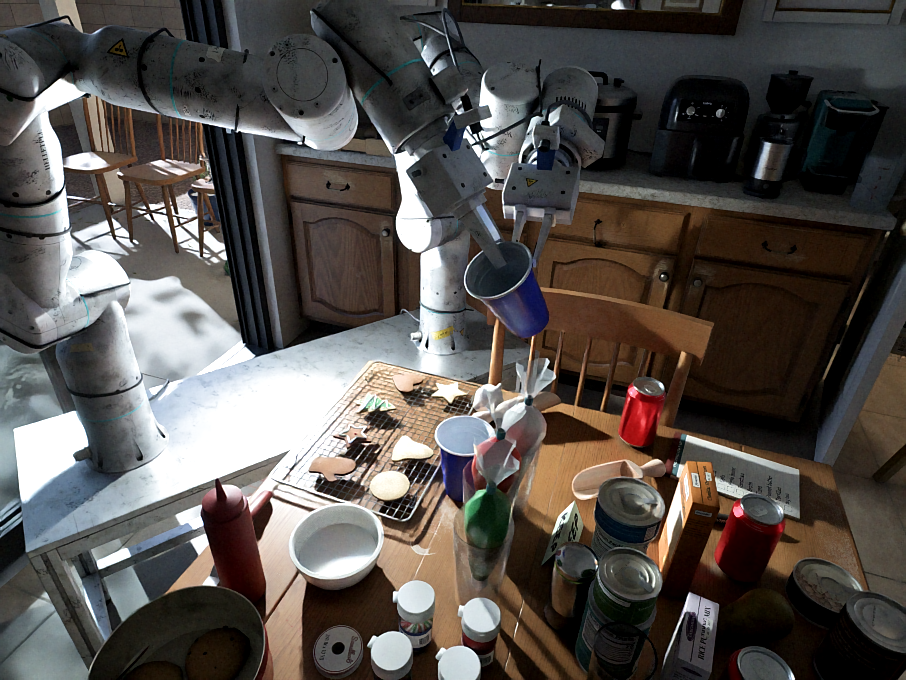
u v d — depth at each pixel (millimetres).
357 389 1186
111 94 787
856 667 658
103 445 1144
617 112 1978
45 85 743
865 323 2062
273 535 865
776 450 2189
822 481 997
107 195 4077
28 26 769
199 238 3516
